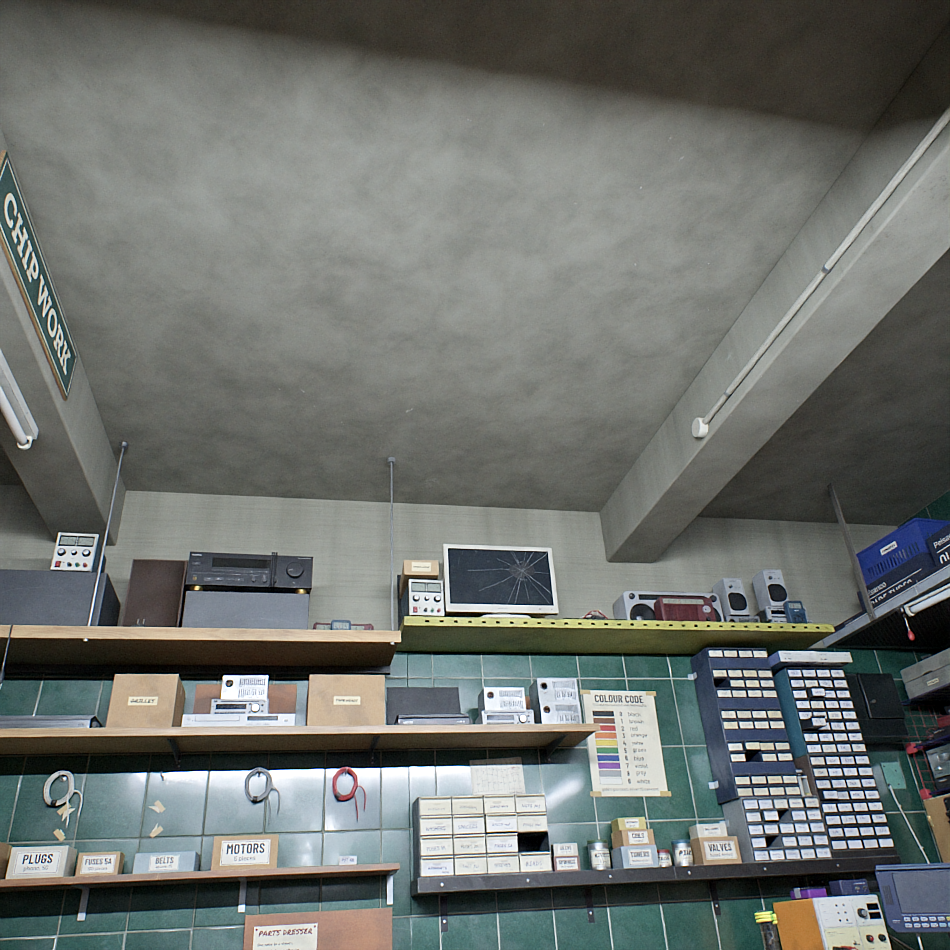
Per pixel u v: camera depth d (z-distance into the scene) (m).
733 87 1.842
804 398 2.512
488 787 2.952
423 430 3.002
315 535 3.330
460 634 3.015
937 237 1.943
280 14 1.643
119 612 3.014
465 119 1.876
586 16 1.681
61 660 2.825
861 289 2.090
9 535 3.079
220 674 2.973
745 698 3.165
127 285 2.277
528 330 2.540
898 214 1.873
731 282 2.401
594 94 1.839
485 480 3.354
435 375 2.715
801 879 3.006
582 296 2.419
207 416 2.849
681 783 3.103
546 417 2.972
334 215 2.101
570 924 2.777
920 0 1.691
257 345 2.532
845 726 3.188
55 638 2.574
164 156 1.918
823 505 3.729
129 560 3.122
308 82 1.775
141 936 2.523
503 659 3.215
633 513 3.271
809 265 2.179
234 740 2.708
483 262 2.275
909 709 3.408
